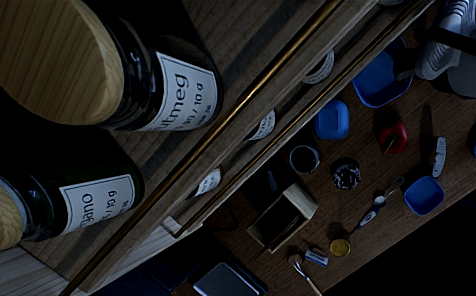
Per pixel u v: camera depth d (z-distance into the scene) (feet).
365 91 1.555
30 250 0.966
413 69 1.151
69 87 0.417
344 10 0.646
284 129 1.268
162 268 2.088
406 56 1.271
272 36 0.674
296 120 1.250
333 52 1.177
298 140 2.332
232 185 1.510
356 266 2.820
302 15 0.654
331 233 2.678
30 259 0.966
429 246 5.926
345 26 0.661
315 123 2.143
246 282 2.781
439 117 2.210
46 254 0.970
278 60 0.594
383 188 2.470
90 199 0.675
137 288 1.833
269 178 2.440
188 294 3.067
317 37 0.671
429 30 0.875
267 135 1.346
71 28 0.385
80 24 0.383
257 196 2.555
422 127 2.246
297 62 0.694
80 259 0.972
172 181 0.721
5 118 0.612
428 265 6.121
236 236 2.738
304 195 2.420
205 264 2.760
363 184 2.463
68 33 0.388
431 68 0.894
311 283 2.835
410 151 2.328
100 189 0.698
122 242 0.936
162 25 0.675
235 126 0.764
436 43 0.860
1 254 0.912
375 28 1.190
